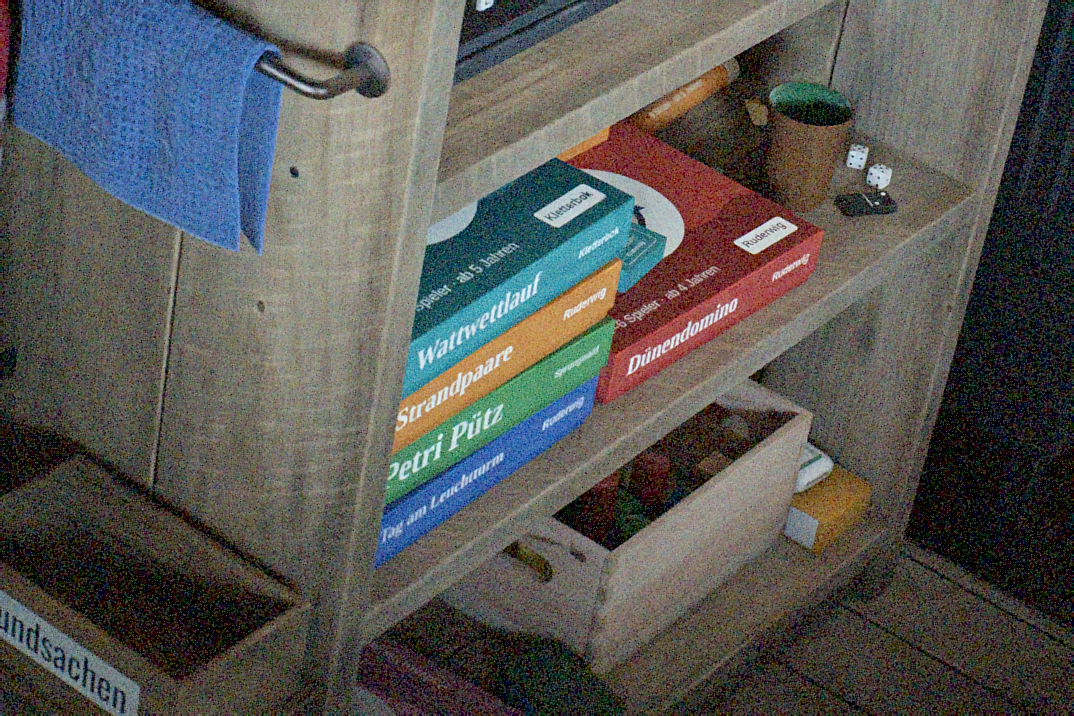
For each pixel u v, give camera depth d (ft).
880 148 8.828
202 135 6.013
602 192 7.142
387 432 6.372
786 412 8.953
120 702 6.312
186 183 6.084
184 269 6.484
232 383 6.509
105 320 6.689
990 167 8.679
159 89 6.056
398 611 6.786
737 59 9.078
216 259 6.416
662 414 7.531
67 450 6.911
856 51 8.821
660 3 6.990
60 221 6.674
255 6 6.117
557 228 6.975
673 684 8.480
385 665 8.258
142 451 6.755
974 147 8.687
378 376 6.246
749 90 8.988
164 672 6.224
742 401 9.037
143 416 6.715
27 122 6.325
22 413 6.965
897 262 8.416
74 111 6.225
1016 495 9.838
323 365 6.326
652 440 7.546
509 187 7.090
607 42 6.789
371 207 6.102
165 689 6.210
